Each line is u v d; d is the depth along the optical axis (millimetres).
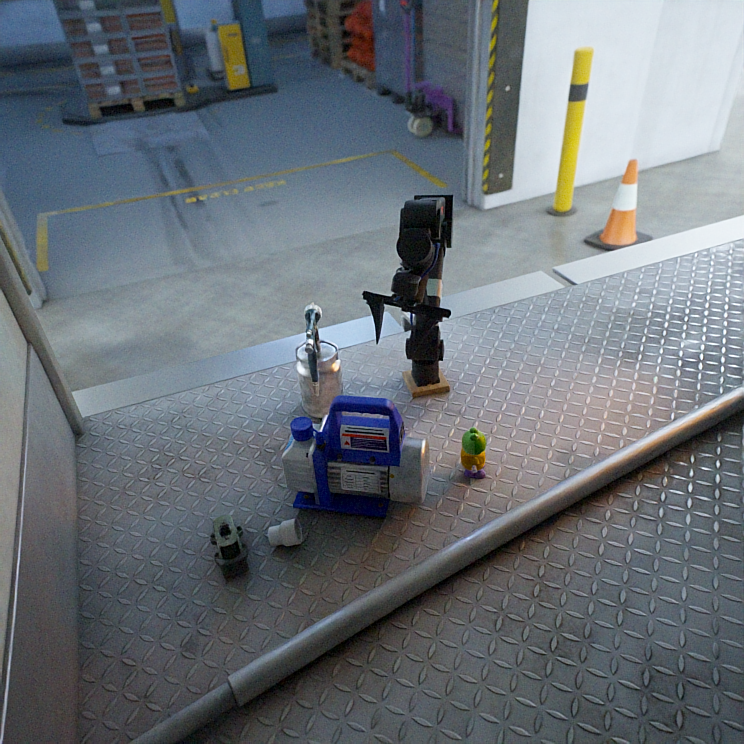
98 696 984
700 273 1825
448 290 3896
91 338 3760
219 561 1107
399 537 1164
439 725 909
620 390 1449
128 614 1087
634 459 1226
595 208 4648
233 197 5423
